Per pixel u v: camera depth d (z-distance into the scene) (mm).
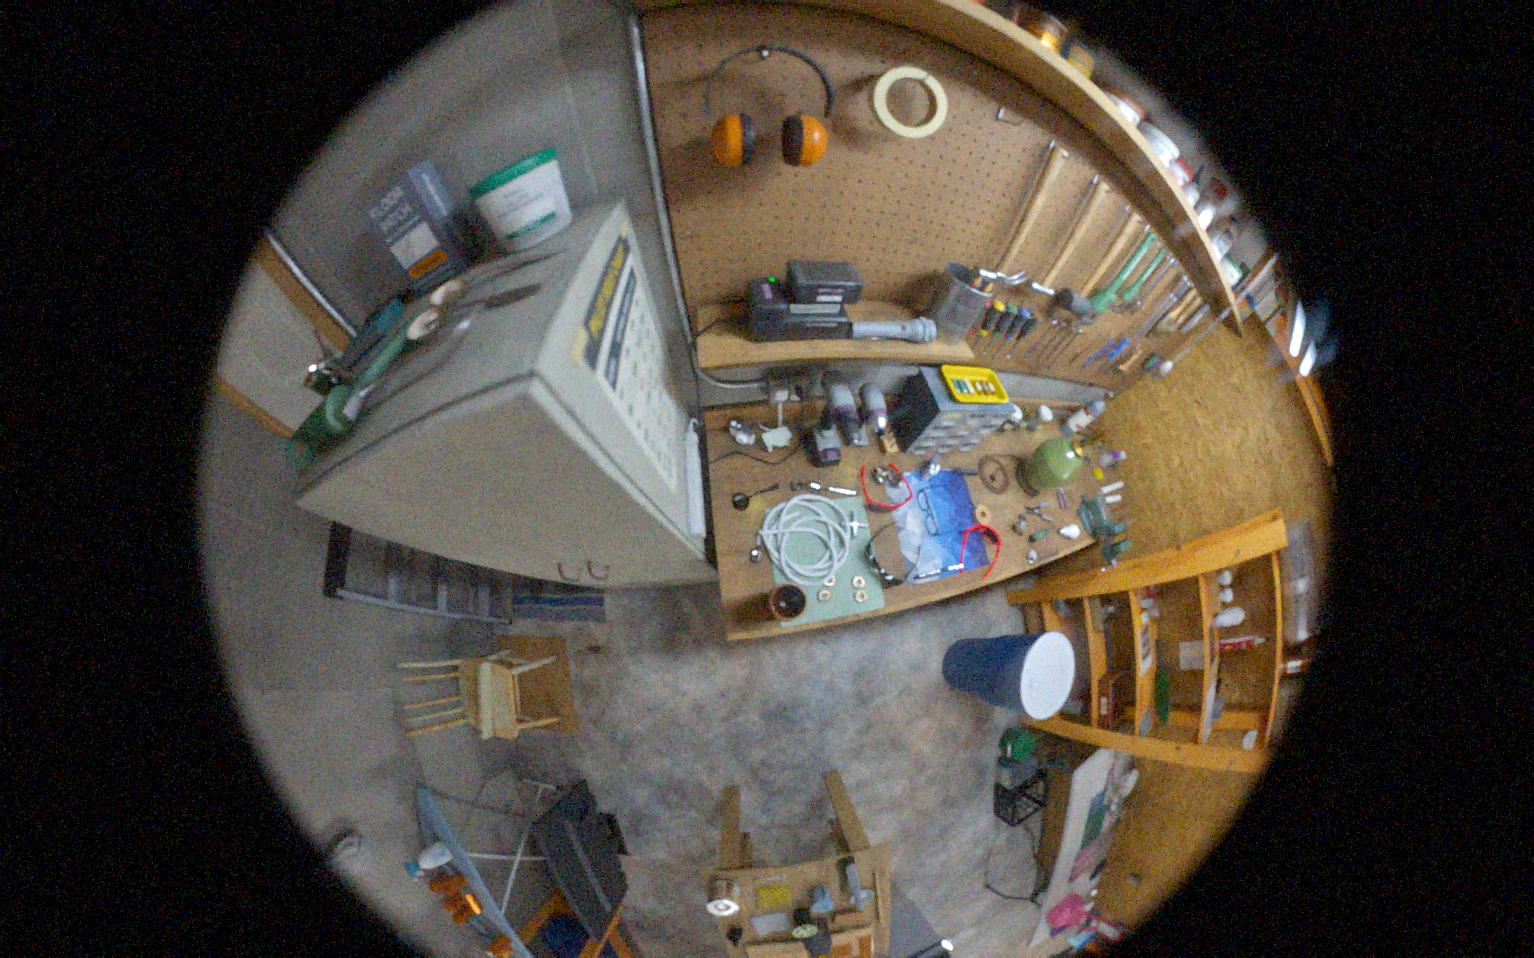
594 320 254
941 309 453
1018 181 238
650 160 248
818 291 406
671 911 836
